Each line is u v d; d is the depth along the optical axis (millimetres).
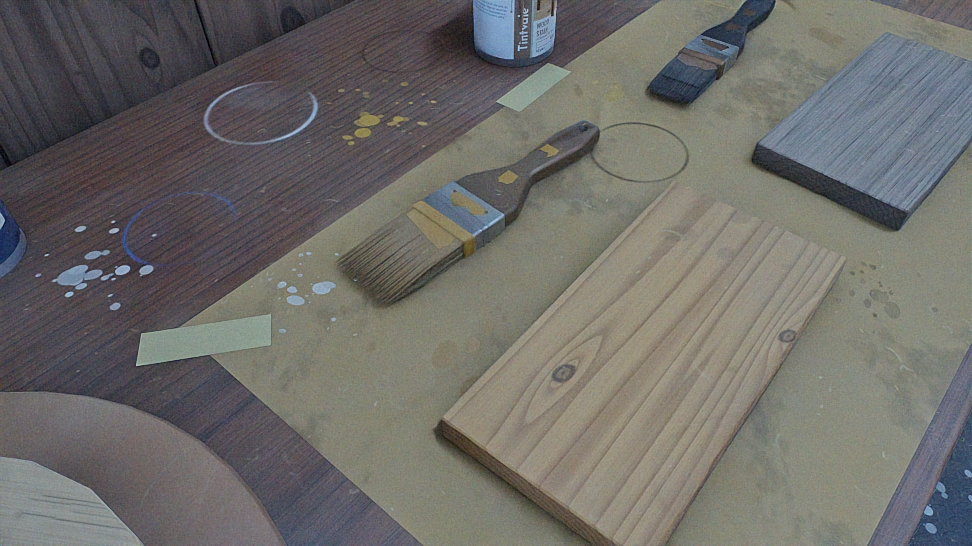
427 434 383
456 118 580
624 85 610
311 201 512
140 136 566
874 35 664
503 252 475
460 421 367
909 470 367
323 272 464
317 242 483
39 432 339
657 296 424
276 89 610
